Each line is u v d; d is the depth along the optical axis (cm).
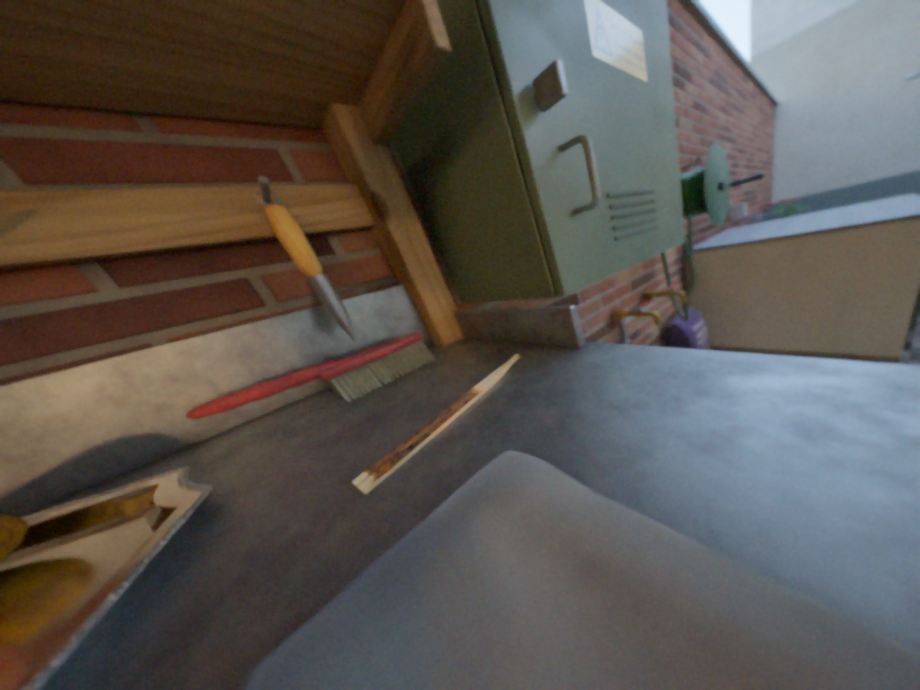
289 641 9.6
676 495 12.6
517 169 32.4
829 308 117.8
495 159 33.8
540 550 10.9
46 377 25.7
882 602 8.1
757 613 7.8
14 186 25.9
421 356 40.8
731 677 7.0
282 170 38.1
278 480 21.3
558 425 19.5
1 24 19.4
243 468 24.3
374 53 29.4
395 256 44.3
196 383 32.0
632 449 15.8
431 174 43.0
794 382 18.0
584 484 14.3
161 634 12.1
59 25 20.3
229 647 11.0
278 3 22.4
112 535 19.5
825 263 112.1
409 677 8.2
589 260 40.2
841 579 8.7
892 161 267.8
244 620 11.9
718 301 144.5
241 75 28.1
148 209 28.8
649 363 25.0
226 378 33.6
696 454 14.5
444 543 11.5
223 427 33.8
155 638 12.0
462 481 16.6
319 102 34.6
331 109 35.6
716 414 16.9
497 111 30.5
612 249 44.2
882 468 11.6
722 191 99.3
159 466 28.9
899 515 9.9
